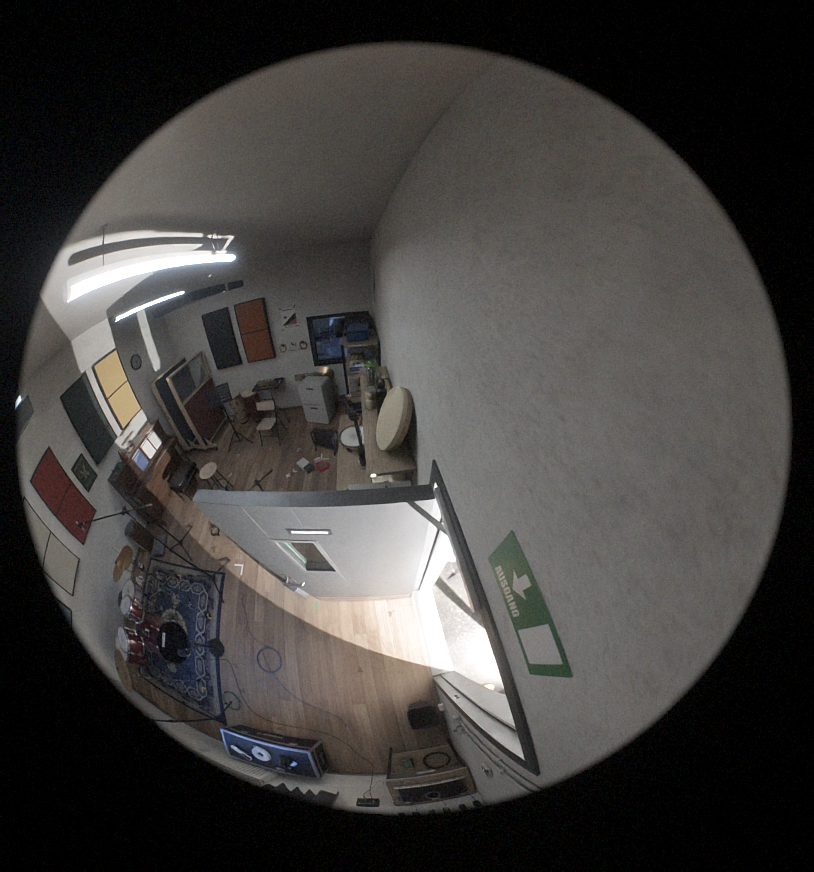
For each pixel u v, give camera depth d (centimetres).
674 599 6.1
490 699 54.6
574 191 11.2
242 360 386.9
